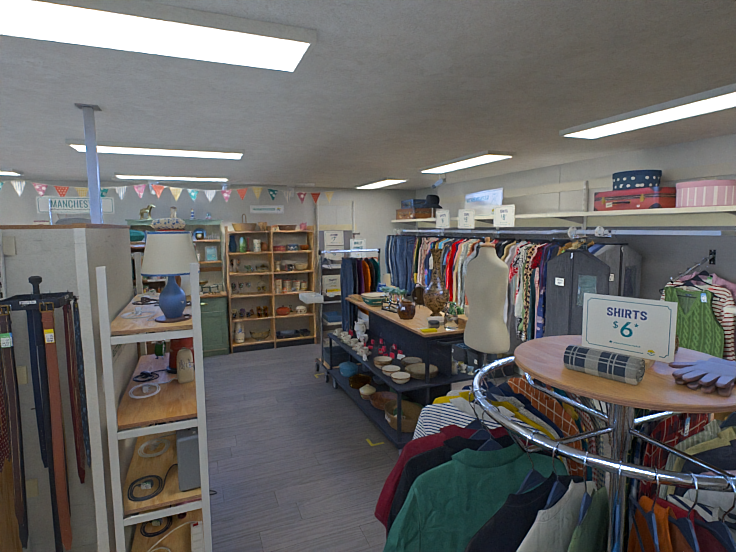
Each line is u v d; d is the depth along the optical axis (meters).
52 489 1.944
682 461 1.122
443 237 5.653
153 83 1.822
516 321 4.263
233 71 1.692
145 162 3.987
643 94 2.043
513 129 2.762
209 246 6.063
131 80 1.783
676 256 3.319
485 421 1.297
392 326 4.133
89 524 2.296
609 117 2.467
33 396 2.148
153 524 2.356
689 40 1.446
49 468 1.933
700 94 2.021
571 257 3.250
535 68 1.691
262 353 5.975
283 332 6.493
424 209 6.459
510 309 4.279
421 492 1.013
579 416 1.310
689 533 0.744
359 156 3.764
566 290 3.323
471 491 1.040
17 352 2.106
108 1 1.132
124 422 1.870
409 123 2.574
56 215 5.373
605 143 3.270
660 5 1.212
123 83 1.819
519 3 1.194
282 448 3.400
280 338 6.267
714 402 0.837
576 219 4.039
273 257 6.363
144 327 1.865
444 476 1.020
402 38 1.409
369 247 7.018
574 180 4.208
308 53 1.431
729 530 0.798
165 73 1.706
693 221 3.200
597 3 1.198
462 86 1.900
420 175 5.215
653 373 1.003
